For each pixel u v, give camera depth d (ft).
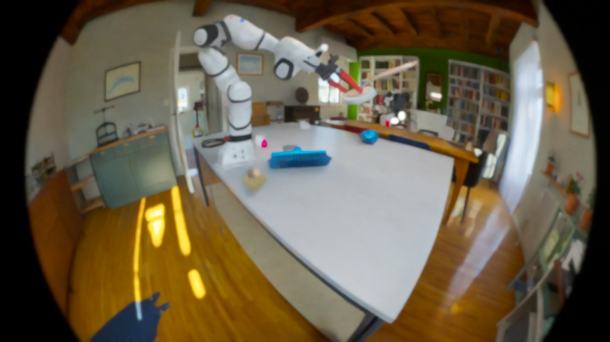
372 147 3.843
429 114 10.797
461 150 4.347
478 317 1.584
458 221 4.816
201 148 3.645
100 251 2.295
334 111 15.834
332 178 2.279
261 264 2.881
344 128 6.598
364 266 1.017
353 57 13.822
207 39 1.614
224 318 2.281
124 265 2.439
